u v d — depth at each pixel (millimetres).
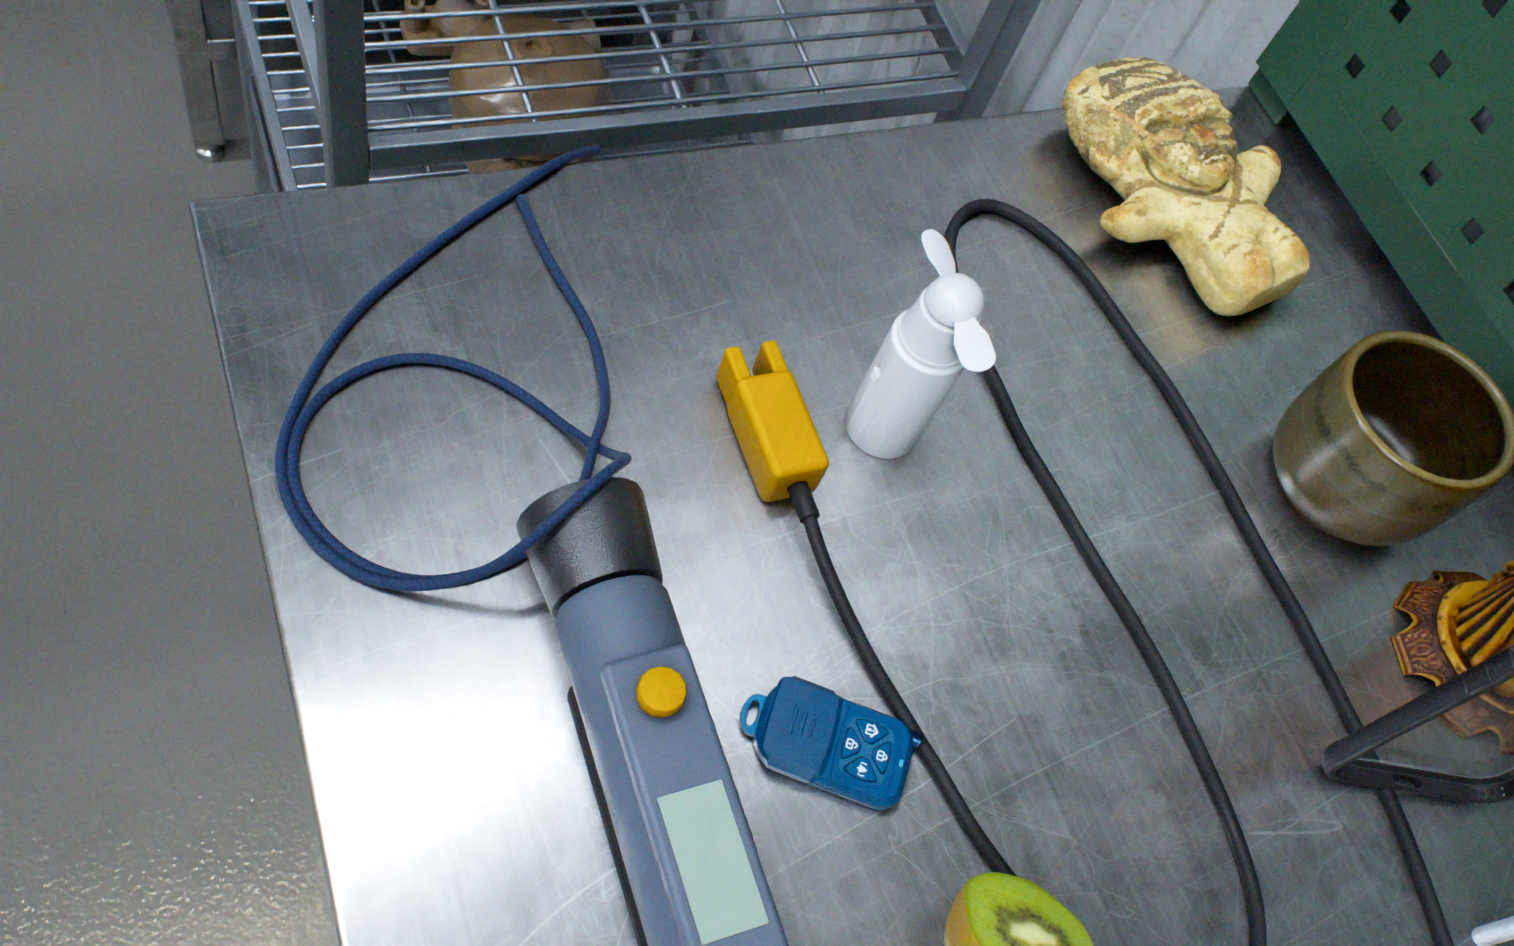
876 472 620
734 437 613
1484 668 496
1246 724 596
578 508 519
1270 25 849
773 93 989
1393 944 559
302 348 587
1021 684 581
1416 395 661
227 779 1363
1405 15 756
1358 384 667
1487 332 689
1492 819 599
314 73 902
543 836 505
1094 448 655
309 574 537
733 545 585
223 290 594
